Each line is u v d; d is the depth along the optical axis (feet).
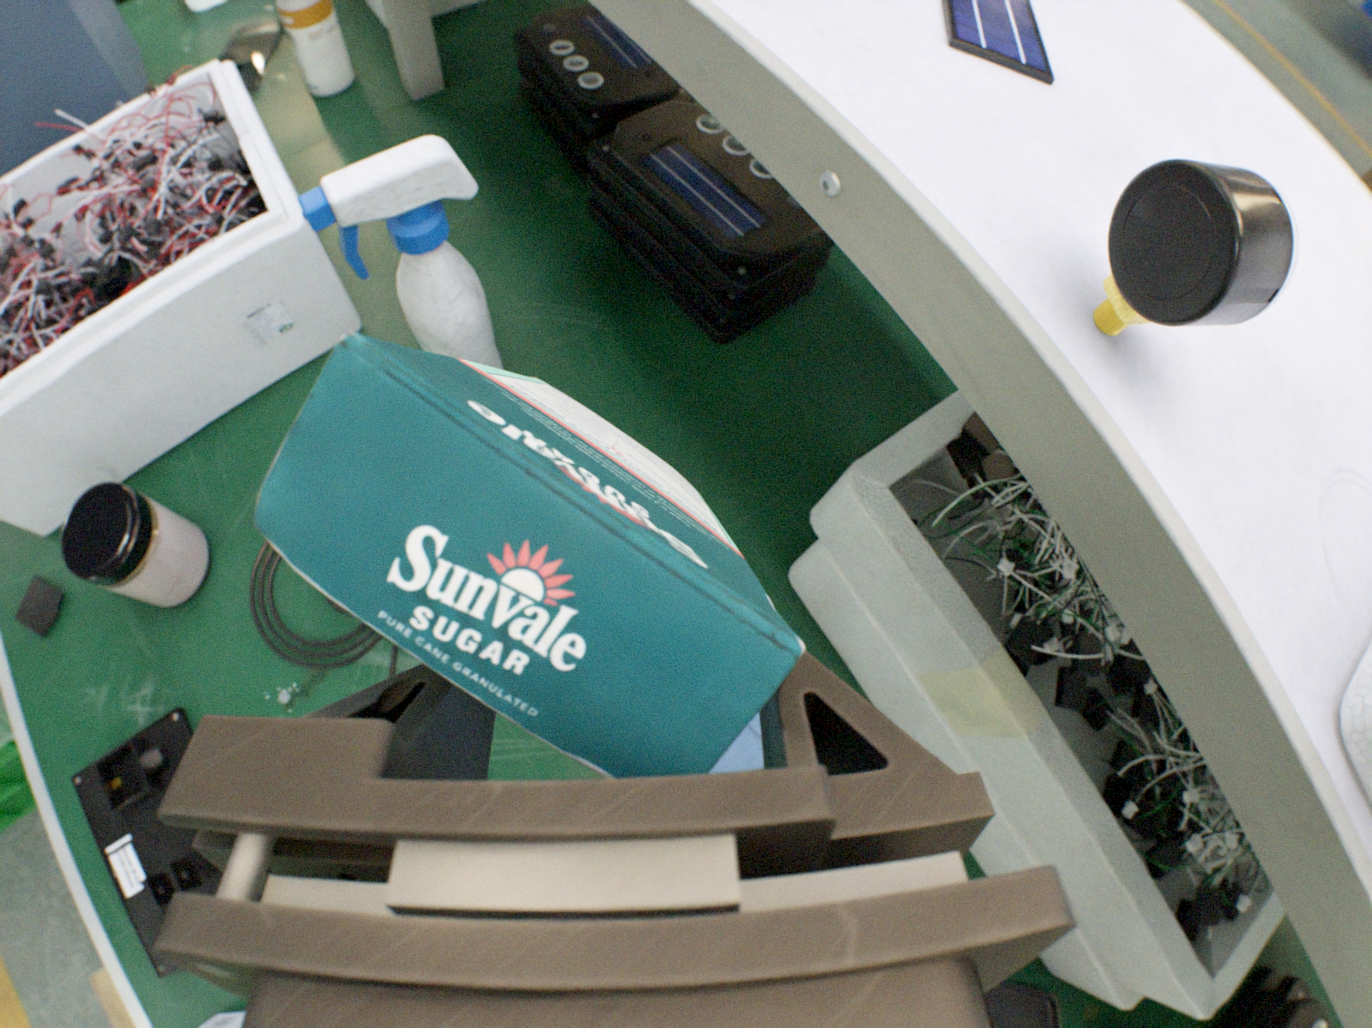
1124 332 0.520
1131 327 0.524
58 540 1.412
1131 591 0.526
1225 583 0.454
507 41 2.166
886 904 0.195
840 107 0.561
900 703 1.397
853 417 1.797
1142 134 0.641
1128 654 1.122
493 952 0.185
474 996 0.183
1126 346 0.515
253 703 1.378
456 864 0.217
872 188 0.555
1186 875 1.144
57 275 1.212
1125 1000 1.117
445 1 2.148
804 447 1.749
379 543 0.310
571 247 1.867
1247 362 0.540
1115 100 0.657
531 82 1.900
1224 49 0.801
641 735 0.337
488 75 2.089
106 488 1.172
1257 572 0.462
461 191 1.068
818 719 0.380
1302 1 10.706
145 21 2.089
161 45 2.039
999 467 1.211
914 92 0.588
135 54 1.873
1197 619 0.468
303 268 1.372
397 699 0.341
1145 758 1.121
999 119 0.595
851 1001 0.180
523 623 0.322
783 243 1.449
